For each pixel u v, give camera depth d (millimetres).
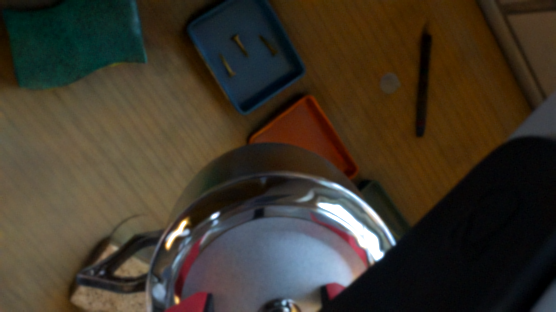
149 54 574
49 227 567
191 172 604
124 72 569
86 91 560
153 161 590
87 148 568
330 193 208
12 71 537
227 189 206
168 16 574
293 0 612
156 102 582
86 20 526
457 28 680
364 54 647
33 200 559
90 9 525
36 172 556
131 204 589
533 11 630
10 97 540
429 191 699
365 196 668
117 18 534
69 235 574
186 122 595
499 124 718
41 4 537
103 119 569
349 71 644
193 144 600
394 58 659
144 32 569
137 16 540
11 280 563
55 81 525
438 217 56
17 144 547
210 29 585
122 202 586
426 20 665
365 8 639
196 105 596
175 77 585
